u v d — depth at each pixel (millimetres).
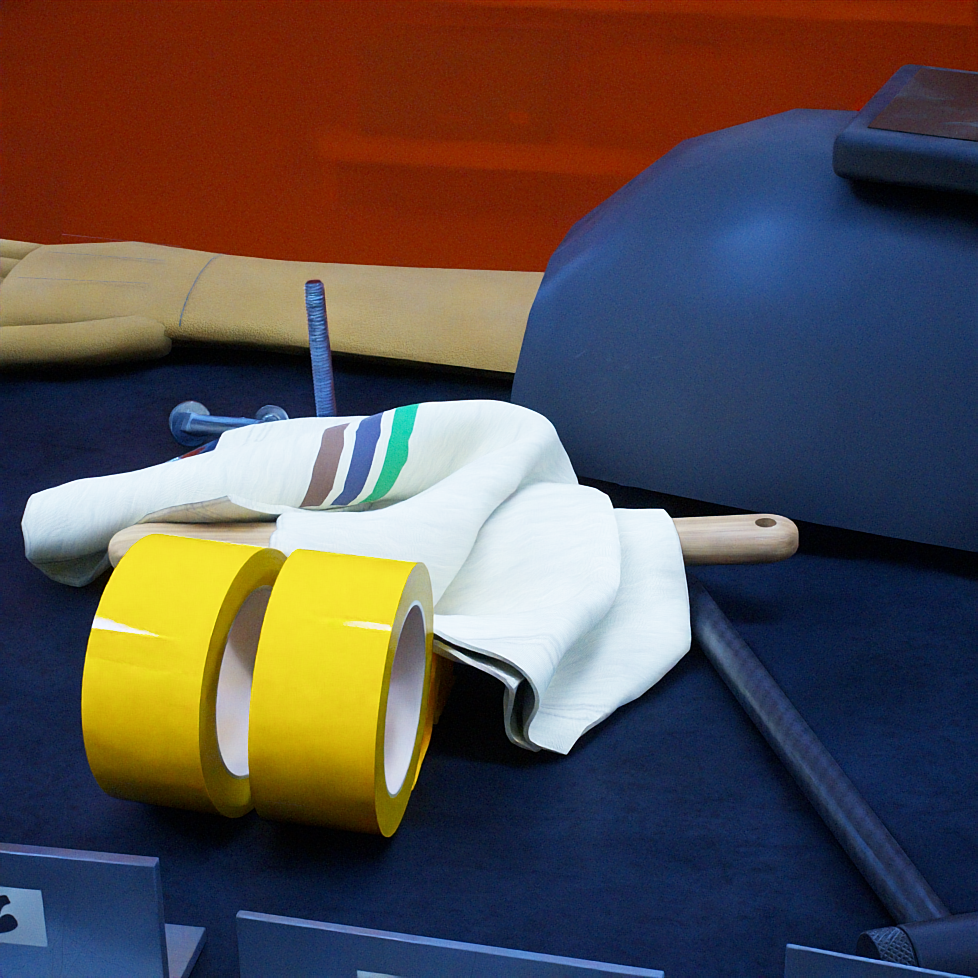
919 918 675
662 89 1758
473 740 804
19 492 999
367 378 1113
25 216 1932
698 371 931
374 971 617
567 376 968
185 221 1906
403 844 745
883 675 841
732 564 925
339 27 1800
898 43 1703
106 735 722
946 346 895
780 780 777
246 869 733
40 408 1085
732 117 1758
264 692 702
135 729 717
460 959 608
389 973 616
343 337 1107
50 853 647
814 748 763
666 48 1744
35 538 895
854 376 905
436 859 737
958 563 923
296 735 702
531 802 767
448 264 1859
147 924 650
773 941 694
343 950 617
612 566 838
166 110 1866
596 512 859
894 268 902
